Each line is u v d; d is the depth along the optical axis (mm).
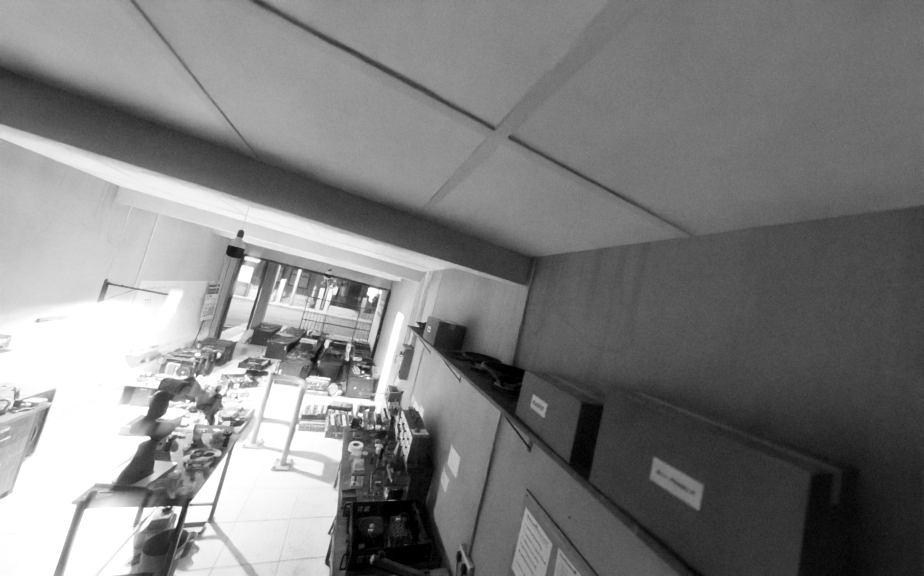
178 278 5514
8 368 3042
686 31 414
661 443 688
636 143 663
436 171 1060
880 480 598
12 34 849
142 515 2676
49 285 3223
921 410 577
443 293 3831
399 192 1383
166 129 1284
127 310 4432
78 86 1090
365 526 2147
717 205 832
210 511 2845
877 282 664
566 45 477
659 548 627
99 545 2400
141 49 768
